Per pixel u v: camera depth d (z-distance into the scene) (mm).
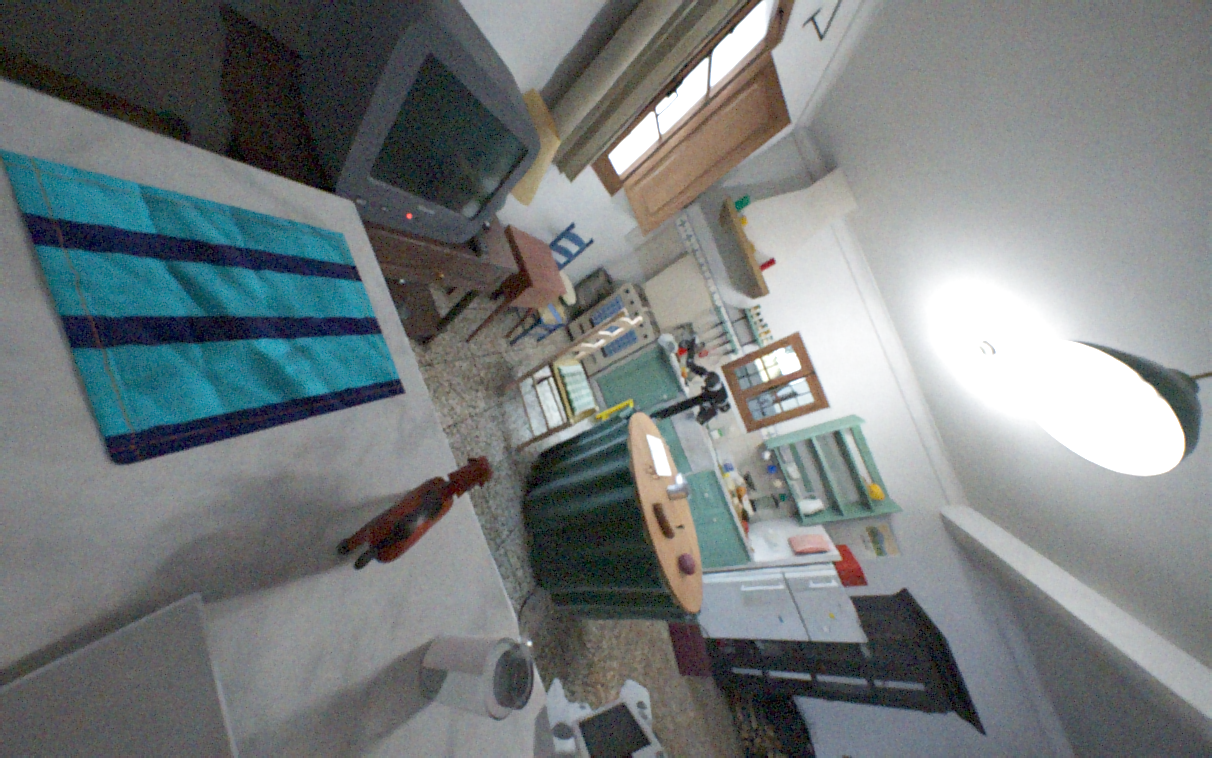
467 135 560
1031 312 1323
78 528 122
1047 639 2017
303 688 158
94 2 489
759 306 2626
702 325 2975
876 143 1761
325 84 465
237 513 160
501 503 1511
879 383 2414
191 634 129
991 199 1296
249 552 159
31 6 466
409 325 1216
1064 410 948
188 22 550
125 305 152
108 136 168
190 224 184
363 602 192
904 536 2511
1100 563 1463
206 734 124
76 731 103
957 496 2293
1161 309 956
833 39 1573
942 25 1218
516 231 1449
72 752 102
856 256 2327
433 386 1405
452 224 755
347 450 214
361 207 573
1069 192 1053
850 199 2143
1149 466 780
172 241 174
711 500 2713
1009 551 1888
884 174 1794
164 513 141
